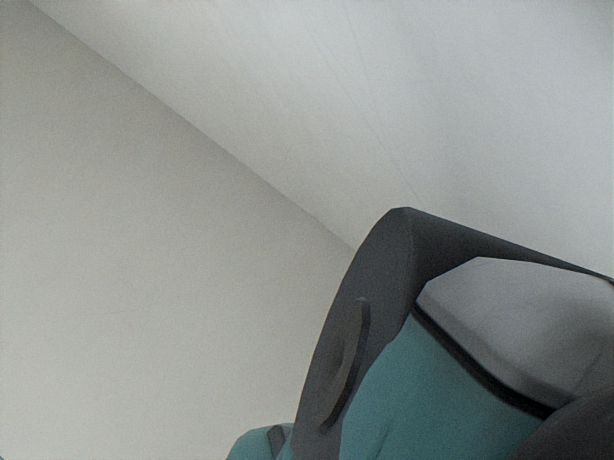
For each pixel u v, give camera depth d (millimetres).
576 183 156
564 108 140
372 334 84
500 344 62
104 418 310
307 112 231
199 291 312
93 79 342
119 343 315
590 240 169
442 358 69
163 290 316
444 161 192
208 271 313
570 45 126
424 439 64
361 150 224
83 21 322
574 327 59
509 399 59
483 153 175
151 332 313
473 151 178
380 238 91
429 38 156
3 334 327
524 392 59
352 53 184
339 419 86
